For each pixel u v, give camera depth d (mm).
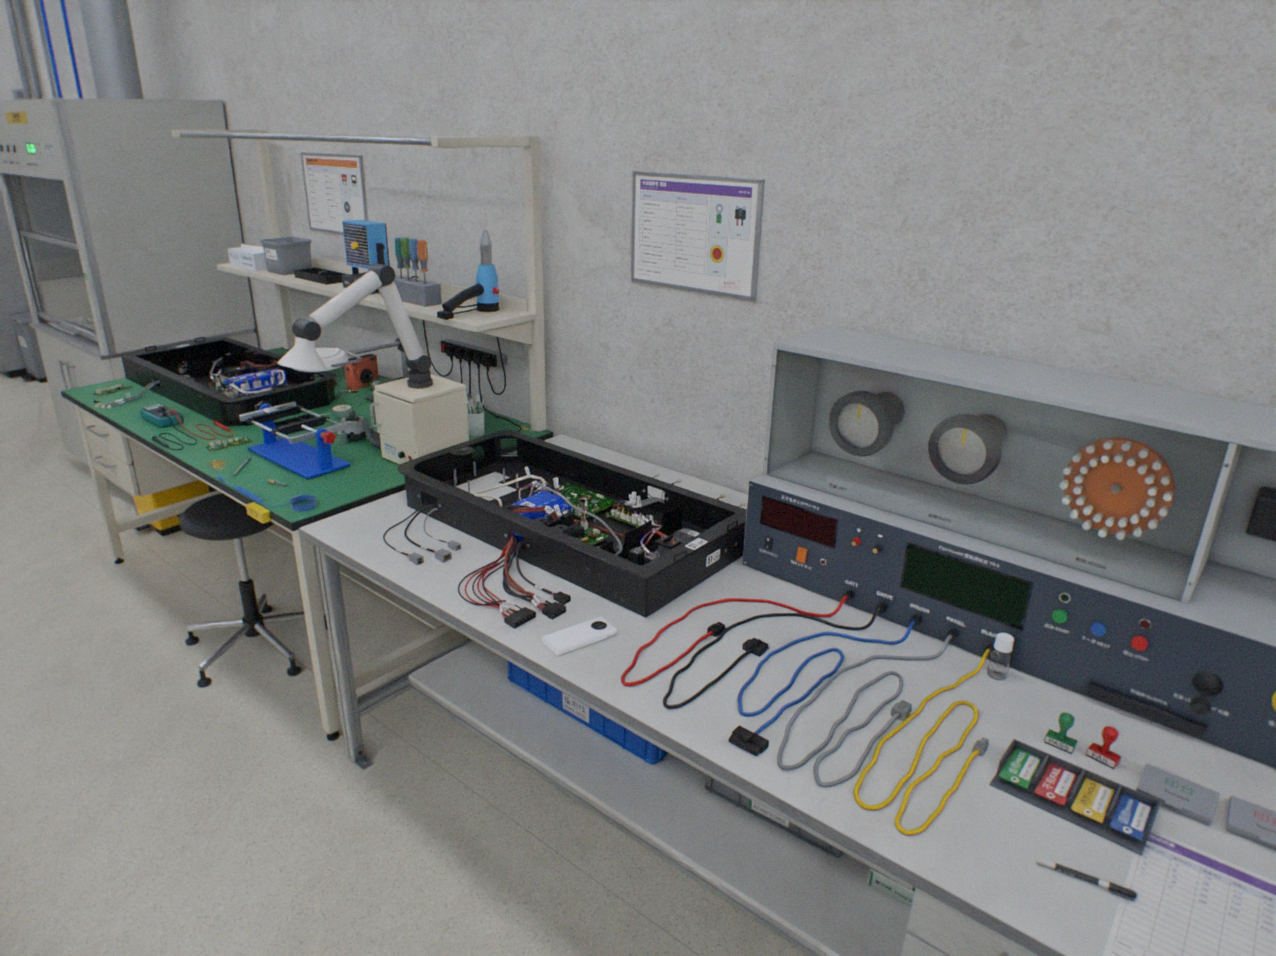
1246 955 1112
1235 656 1437
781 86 2118
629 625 1850
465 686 2564
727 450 2564
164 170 3760
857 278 2136
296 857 2209
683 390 2608
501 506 2272
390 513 2350
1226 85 1546
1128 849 1283
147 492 3233
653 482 2328
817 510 1914
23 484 4402
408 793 2432
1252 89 1523
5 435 5073
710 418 2571
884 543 1826
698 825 2070
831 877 1929
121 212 3672
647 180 2458
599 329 2762
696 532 2199
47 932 1976
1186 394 1610
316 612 2456
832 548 1916
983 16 1778
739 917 2066
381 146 3225
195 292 4007
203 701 2794
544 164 2711
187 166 3829
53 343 4232
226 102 3876
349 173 3394
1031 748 1457
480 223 2987
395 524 2276
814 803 1370
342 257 3613
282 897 2092
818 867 1955
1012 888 1217
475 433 2925
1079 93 1705
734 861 1968
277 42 3477
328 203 3551
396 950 1965
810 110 2087
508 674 2587
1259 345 1630
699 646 1780
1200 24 1544
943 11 1826
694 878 1984
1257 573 1622
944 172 1924
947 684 1669
